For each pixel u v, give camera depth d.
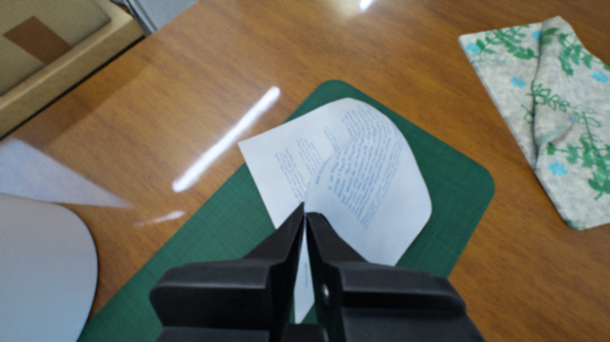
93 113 0.274
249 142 0.249
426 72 0.283
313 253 0.089
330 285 0.059
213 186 0.238
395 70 0.285
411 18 0.316
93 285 0.203
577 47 0.273
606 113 0.248
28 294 0.154
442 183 0.232
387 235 0.181
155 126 0.266
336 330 0.052
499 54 0.285
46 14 0.293
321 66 0.291
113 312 0.199
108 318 0.198
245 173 0.241
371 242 0.167
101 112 0.275
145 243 0.220
